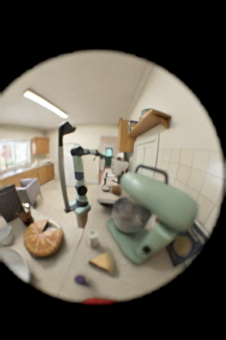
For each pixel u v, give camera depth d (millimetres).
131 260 187
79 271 154
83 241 312
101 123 2485
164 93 234
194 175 192
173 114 264
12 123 1089
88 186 3053
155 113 347
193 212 72
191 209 79
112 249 269
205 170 118
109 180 1243
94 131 2642
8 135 1169
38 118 1522
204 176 124
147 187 209
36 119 1539
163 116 336
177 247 128
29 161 2438
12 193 304
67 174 2685
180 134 266
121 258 216
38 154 2583
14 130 1332
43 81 358
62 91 737
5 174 1227
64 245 270
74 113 1717
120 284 91
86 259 216
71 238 320
